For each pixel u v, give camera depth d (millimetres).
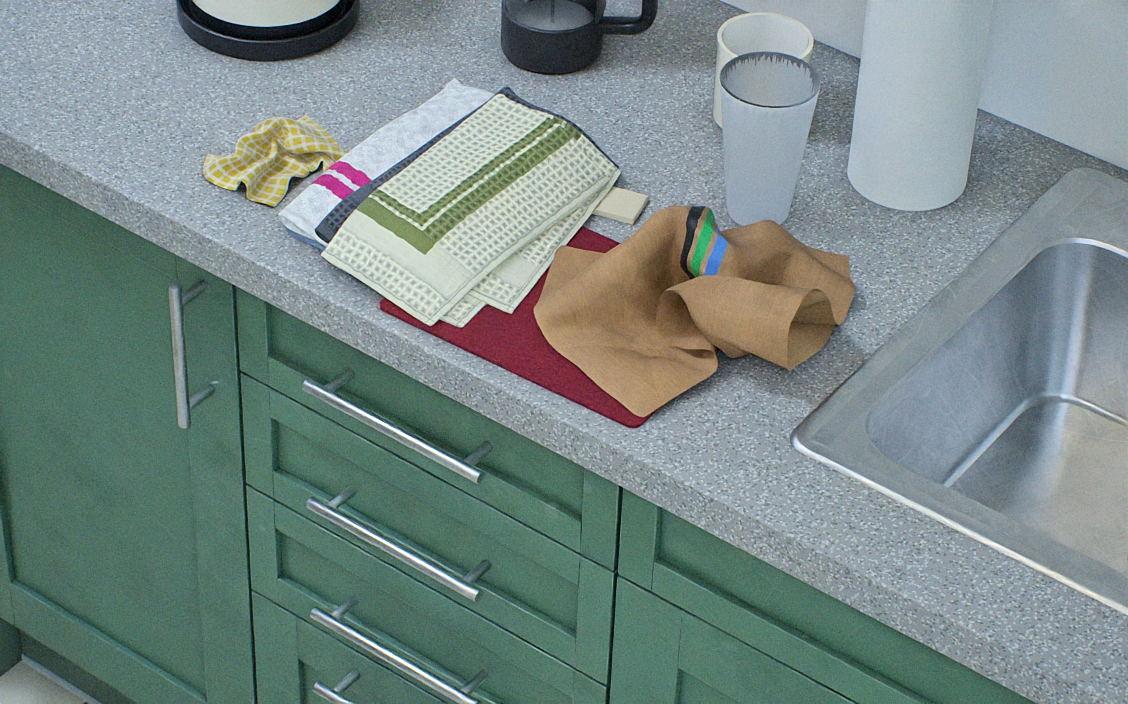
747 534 2246
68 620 3083
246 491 2735
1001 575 2189
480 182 2490
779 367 2378
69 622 3084
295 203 2487
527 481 2466
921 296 2460
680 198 2561
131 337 2736
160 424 2783
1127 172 2617
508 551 2536
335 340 2535
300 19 2707
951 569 2193
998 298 2477
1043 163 2624
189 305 2634
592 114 2661
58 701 3286
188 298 2582
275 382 2612
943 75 2465
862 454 2291
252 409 2657
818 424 2317
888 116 2503
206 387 2676
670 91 2695
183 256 2529
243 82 2683
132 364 2759
